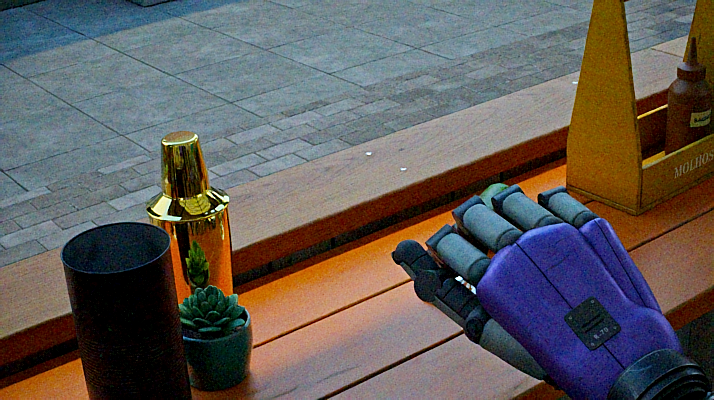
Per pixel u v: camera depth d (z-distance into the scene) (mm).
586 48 1454
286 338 1248
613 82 1436
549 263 981
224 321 1131
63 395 1160
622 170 1472
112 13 6128
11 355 1187
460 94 4698
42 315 1213
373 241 1449
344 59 5182
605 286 969
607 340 945
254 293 1341
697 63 1564
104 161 4217
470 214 1064
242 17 5905
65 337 1224
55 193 3974
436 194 1517
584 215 1016
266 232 1373
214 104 4721
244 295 1338
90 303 997
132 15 6064
